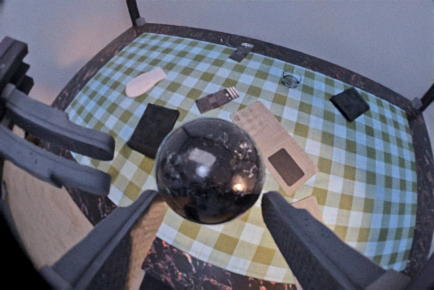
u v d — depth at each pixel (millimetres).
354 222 236
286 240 59
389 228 207
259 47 574
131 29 677
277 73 489
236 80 460
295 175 305
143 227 57
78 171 50
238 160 80
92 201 221
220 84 448
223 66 495
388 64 442
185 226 235
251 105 406
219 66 494
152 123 339
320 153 338
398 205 238
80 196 217
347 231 226
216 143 81
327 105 424
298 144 347
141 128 332
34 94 260
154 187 272
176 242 212
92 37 496
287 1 453
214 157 76
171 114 360
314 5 428
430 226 156
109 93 409
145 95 412
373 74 504
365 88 487
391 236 191
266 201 94
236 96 416
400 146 344
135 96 406
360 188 282
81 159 273
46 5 187
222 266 193
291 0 445
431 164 292
